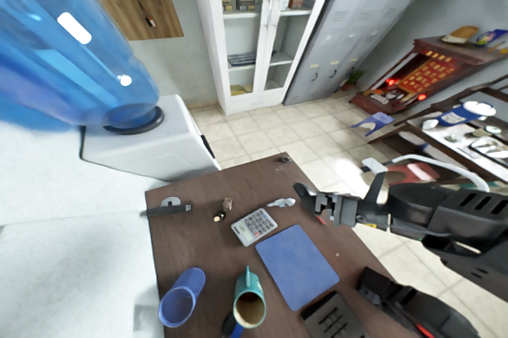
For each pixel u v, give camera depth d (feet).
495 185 3.645
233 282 1.215
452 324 0.733
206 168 2.327
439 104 4.449
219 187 1.696
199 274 1.187
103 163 1.205
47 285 0.643
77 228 0.858
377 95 5.996
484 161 3.180
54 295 0.649
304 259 1.311
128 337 0.834
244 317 0.958
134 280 1.033
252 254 1.331
